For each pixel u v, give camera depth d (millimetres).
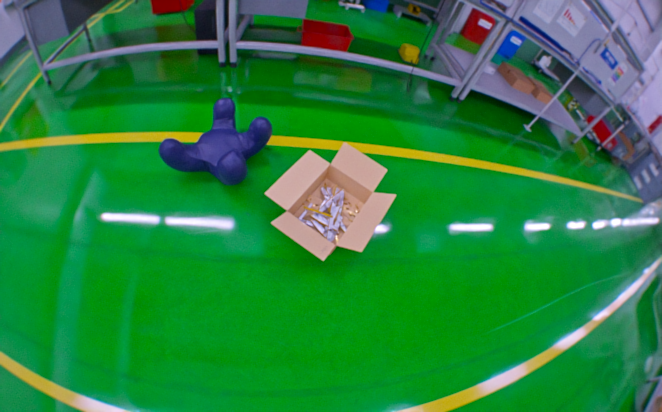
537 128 2279
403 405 779
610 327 1181
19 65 1084
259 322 838
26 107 926
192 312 789
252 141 1093
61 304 599
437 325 978
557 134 2440
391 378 831
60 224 745
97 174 921
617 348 1091
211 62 1512
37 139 869
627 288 1473
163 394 603
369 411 749
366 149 1389
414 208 1262
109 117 1095
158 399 586
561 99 3520
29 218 677
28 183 743
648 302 1507
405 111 1674
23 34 1189
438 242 1193
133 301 734
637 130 4634
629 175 3303
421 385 833
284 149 1257
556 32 1255
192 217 968
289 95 1481
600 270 1452
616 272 1521
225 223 994
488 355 944
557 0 1023
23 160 776
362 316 937
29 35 646
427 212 1270
